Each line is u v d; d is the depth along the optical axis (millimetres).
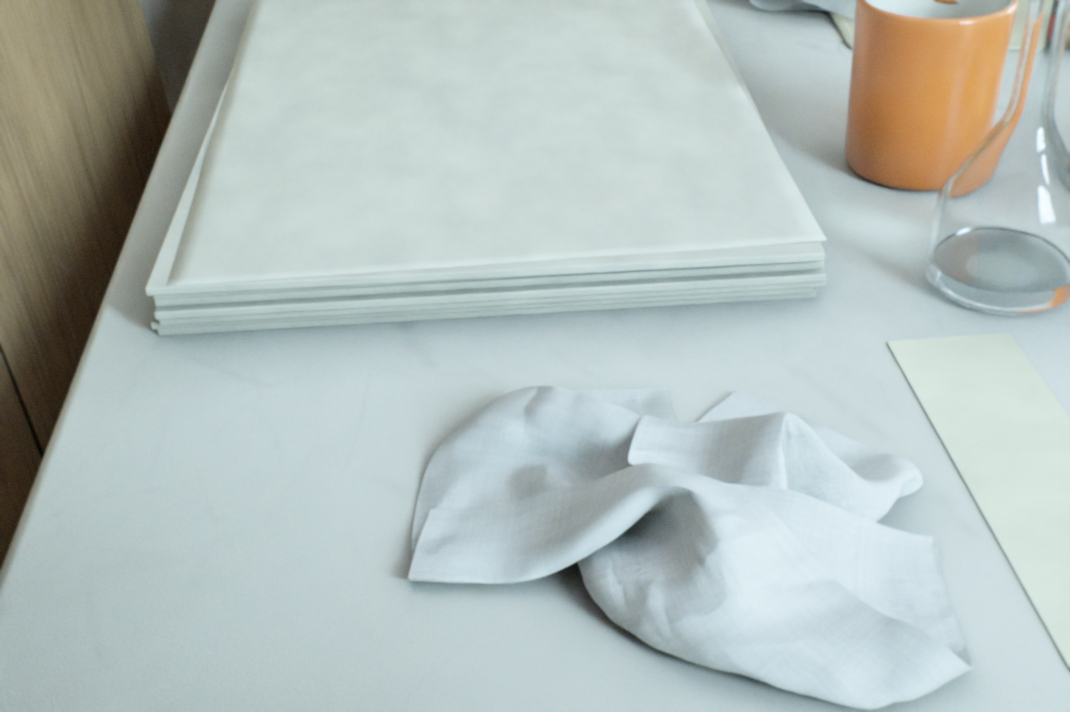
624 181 660
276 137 718
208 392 566
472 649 436
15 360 679
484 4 892
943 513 485
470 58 809
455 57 811
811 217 621
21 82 736
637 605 430
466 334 598
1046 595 446
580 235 614
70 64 827
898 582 453
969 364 563
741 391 549
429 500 499
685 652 419
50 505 506
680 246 602
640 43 821
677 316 605
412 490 506
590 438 503
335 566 472
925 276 627
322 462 523
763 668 408
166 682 428
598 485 471
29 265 715
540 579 463
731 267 601
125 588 466
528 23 857
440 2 898
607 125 716
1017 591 450
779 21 927
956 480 500
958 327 589
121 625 451
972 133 682
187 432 542
